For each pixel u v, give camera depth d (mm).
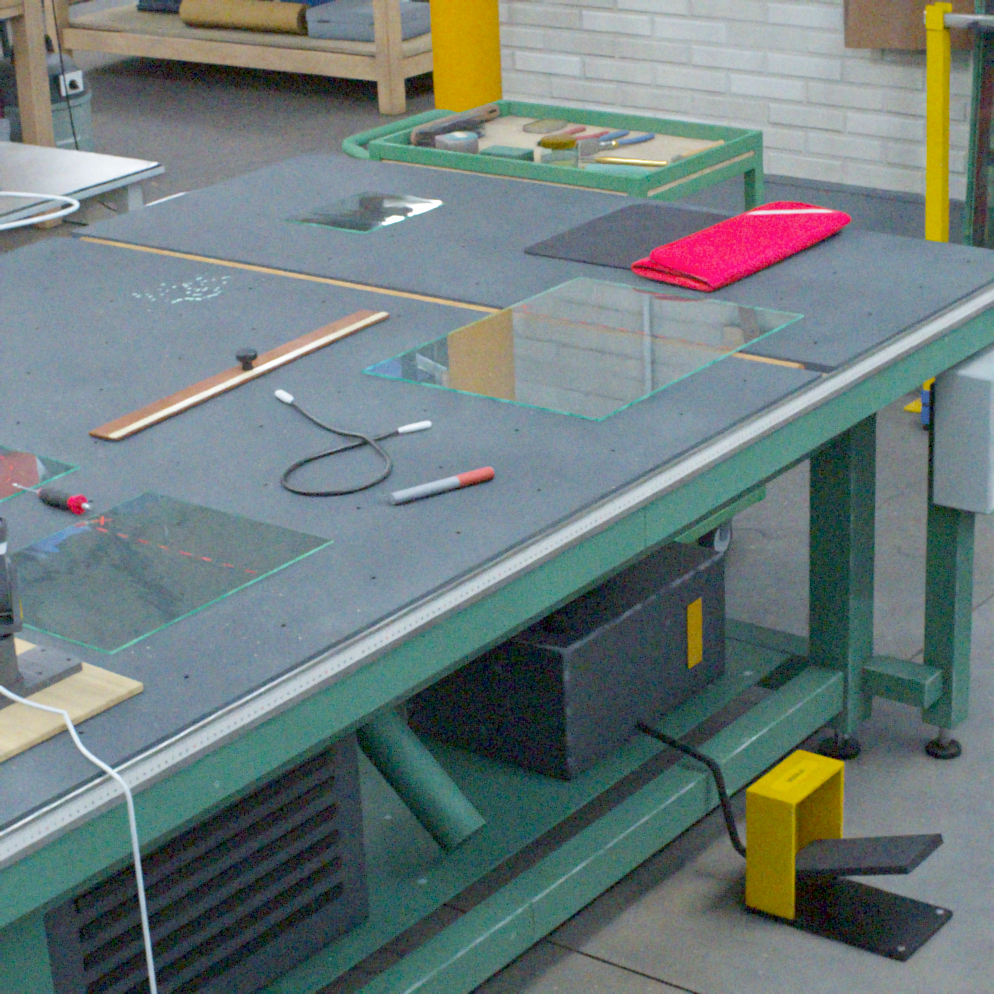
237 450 3110
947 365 3602
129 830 2348
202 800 2427
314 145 8435
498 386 3300
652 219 4060
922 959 3460
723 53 5961
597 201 4201
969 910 3578
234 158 8311
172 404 3272
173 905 2954
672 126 4677
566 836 3850
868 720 4176
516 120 4867
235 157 8324
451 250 3948
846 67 5766
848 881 3654
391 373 3359
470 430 3141
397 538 2810
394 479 2988
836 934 3516
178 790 2395
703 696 3892
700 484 3089
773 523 5029
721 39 5952
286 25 9201
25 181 4757
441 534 2816
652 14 6055
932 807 3878
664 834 3591
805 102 5867
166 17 9763
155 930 2942
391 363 3414
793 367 3330
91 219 7629
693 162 4392
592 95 6243
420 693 3773
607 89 6208
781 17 5827
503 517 2856
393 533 2825
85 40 9700
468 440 3106
